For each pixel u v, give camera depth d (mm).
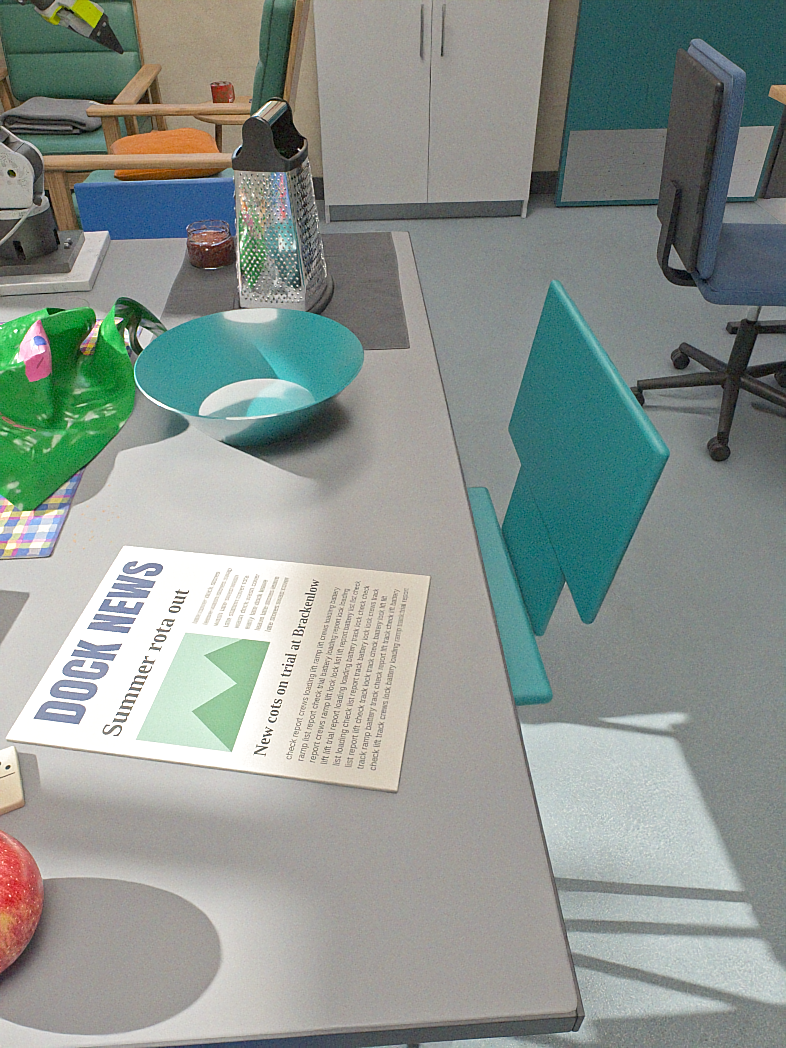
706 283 1843
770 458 2066
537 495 1024
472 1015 425
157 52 3291
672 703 1464
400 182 3345
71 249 1201
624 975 1105
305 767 538
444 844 499
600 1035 1049
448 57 3053
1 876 419
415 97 3137
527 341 2585
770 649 1563
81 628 638
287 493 781
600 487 836
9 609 661
